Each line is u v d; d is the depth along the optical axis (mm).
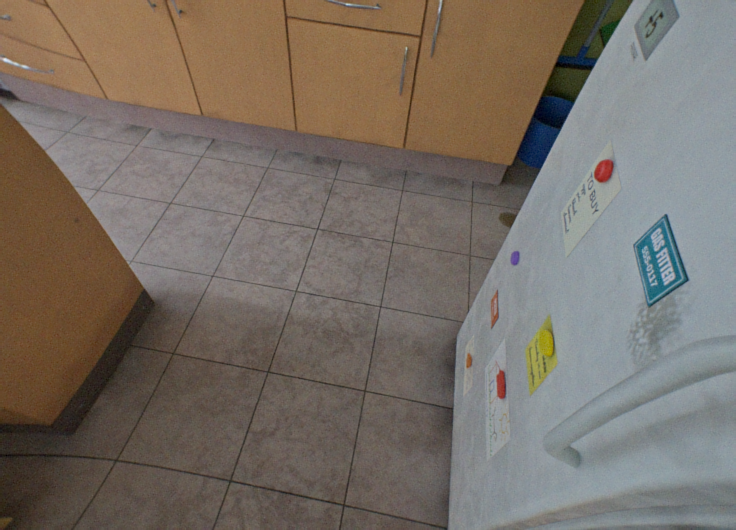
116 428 1250
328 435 1270
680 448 361
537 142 1991
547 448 476
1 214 919
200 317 1488
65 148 1986
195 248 1675
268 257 1669
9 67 1954
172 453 1216
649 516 485
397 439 1274
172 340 1428
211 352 1410
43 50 1845
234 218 1786
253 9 1519
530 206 859
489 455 834
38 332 1051
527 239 839
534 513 613
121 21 1662
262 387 1347
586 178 614
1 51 1905
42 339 1065
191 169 1957
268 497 1162
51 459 1206
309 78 1687
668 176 430
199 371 1368
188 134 2113
